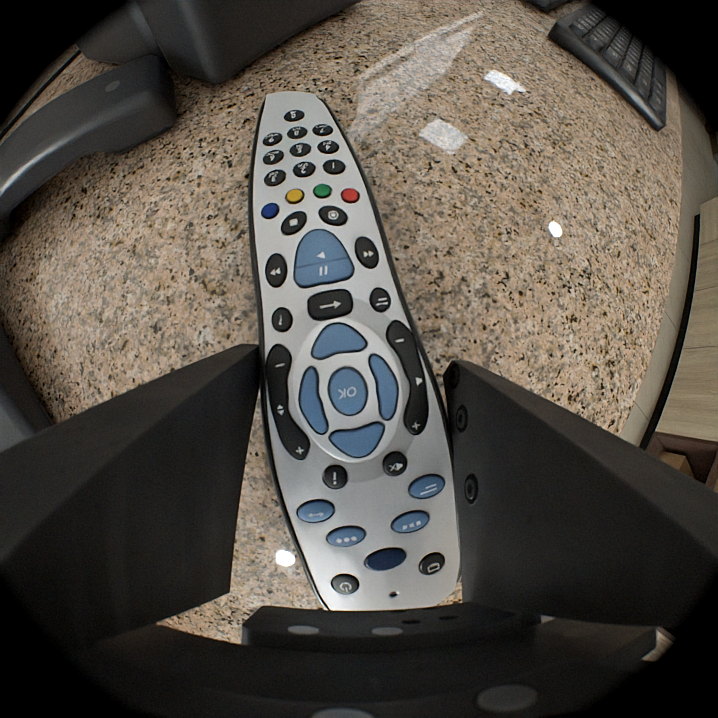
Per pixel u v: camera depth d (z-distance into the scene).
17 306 0.103
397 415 0.085
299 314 0.085
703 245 1.029
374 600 0.081
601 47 0.114
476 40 0.128
